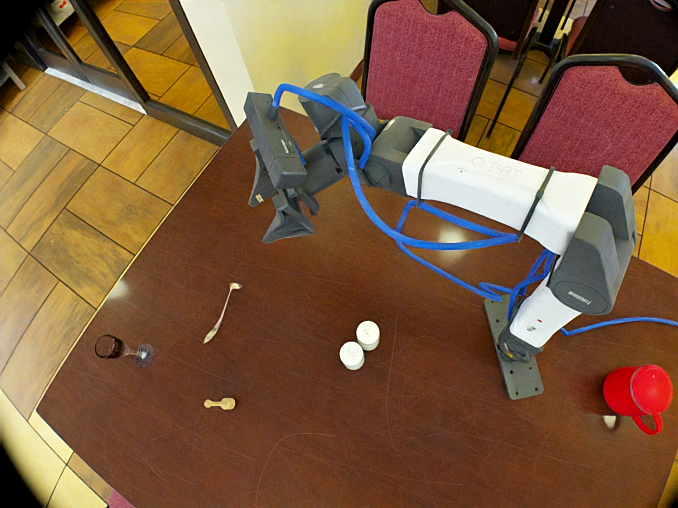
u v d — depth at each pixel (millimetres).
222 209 830
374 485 600
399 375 673
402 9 905
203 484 607
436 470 606
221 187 855
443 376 669
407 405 651
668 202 1628
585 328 682
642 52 1131
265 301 739
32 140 1974
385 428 637
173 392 673
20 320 1515
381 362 683
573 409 632
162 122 1947
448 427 633
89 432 644
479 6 1299
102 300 1543
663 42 1038
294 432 640
